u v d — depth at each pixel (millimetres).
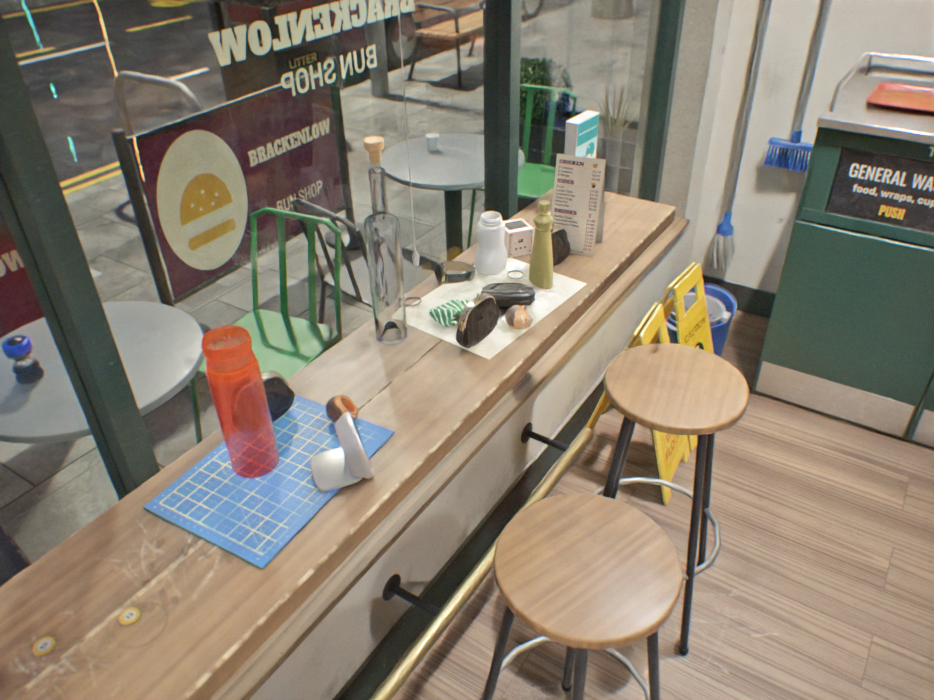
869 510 2405
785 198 3065
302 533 999
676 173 3060
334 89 3622
